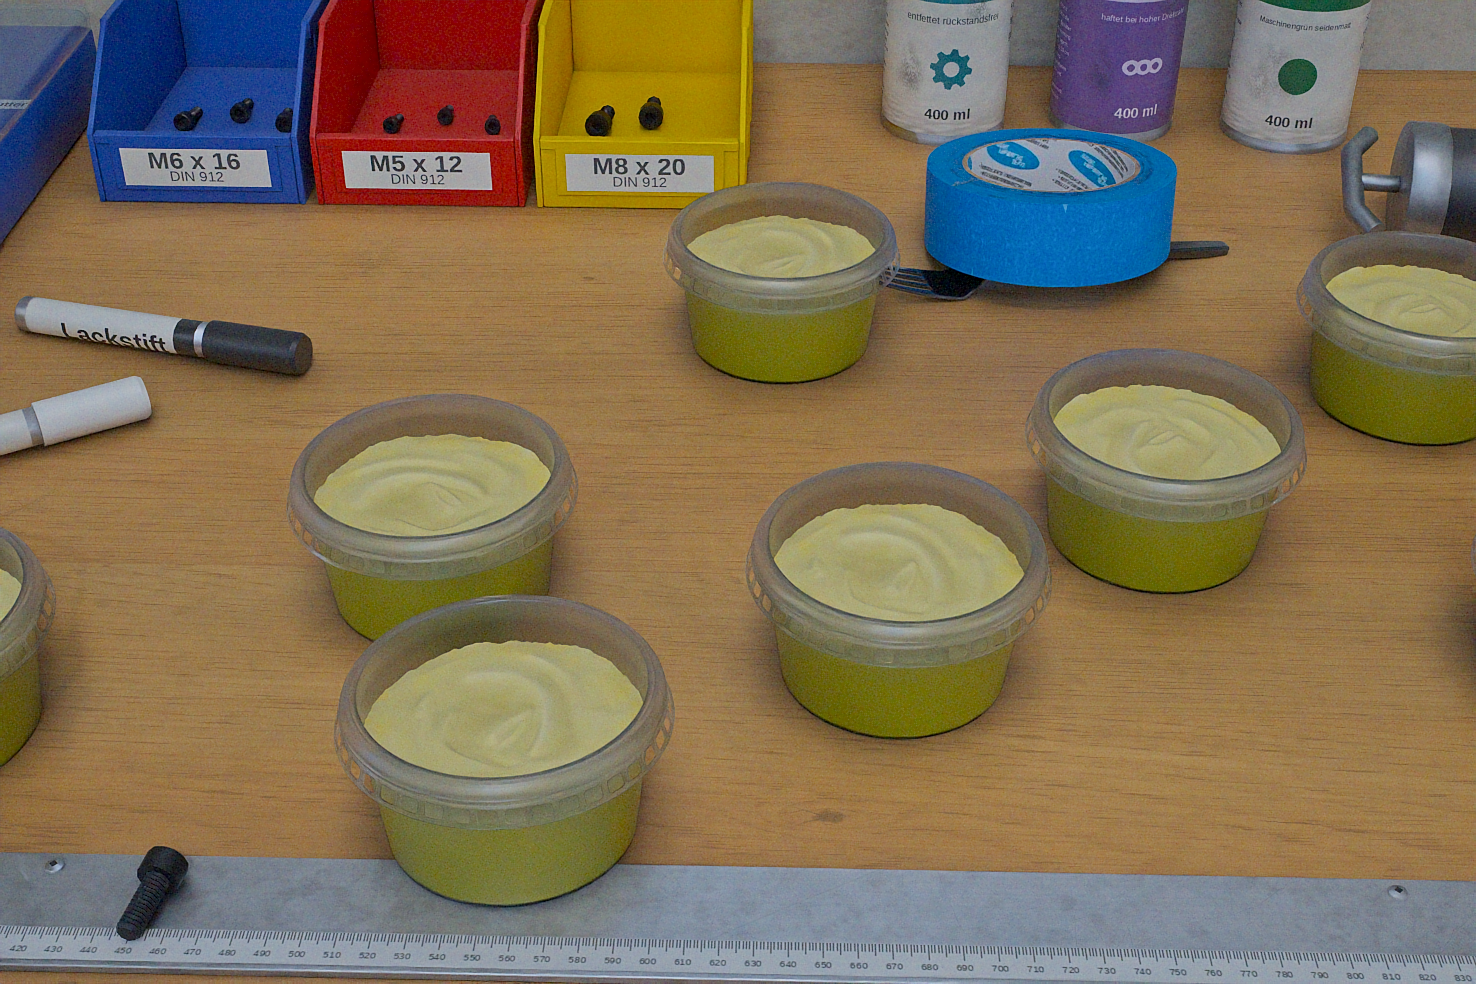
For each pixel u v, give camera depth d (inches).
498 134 39.53
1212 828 23.52
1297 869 22.96
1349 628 26.72
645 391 31.79
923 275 34.72
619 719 22.72
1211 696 25.54
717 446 30.45
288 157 36.84
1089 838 23.38
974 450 30.37
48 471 29.84
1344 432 30.81
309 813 23.71
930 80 38.92
